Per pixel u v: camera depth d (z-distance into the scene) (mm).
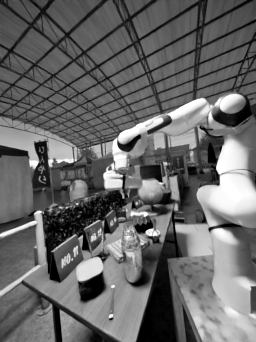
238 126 407
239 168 402
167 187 3166
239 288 391
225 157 441
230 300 405
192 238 1877
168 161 3072
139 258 500
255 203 332
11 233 943
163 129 510
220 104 410
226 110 398
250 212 330
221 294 429
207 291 460
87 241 733
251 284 383
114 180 591
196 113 489
